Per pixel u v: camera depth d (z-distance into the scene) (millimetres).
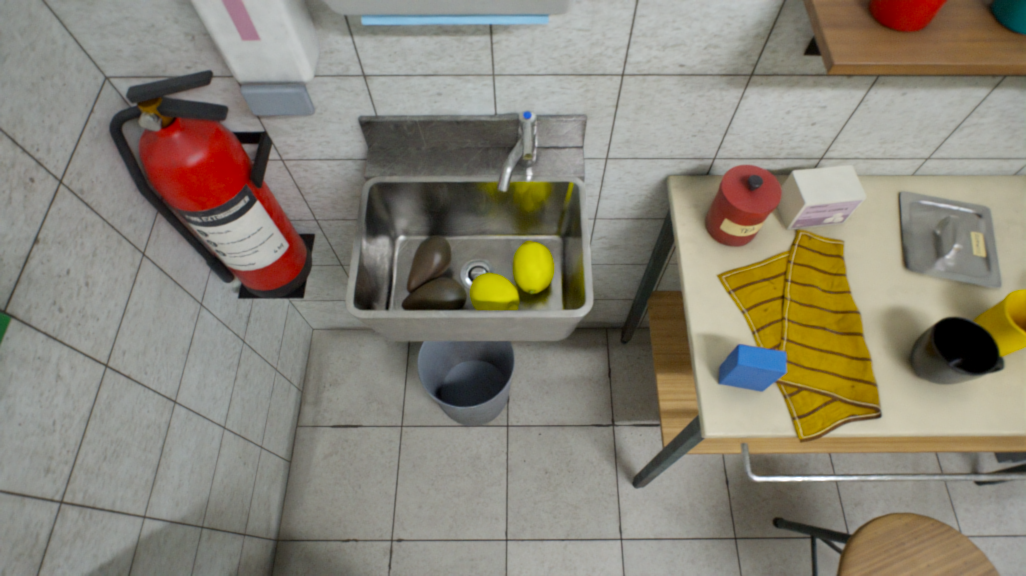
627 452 1629
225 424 1263
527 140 886
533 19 720
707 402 916
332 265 1440
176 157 872
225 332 1265
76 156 841
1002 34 690
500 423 1665
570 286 1019
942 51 677
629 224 1281
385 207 1046
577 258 975
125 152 865
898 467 1609
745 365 844
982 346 885
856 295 1000
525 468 1609
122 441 937
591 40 846
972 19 702
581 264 941
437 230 1104
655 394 1703
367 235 973
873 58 672
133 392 964
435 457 1623
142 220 988
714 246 1044
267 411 1473
